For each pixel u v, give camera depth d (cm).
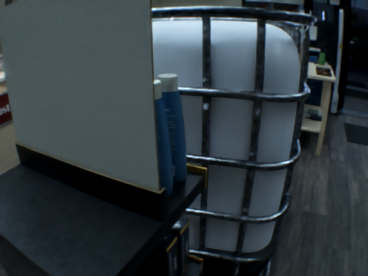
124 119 36.9
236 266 99.3
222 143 82.1
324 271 119.2
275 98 68.8
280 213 88.2
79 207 43.6
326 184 195.0
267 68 69.6
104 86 36.3
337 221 154.5
